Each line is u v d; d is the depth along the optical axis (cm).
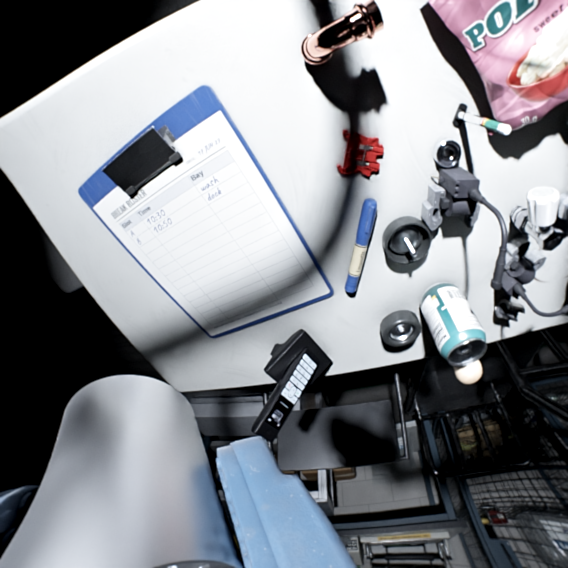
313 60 23.1
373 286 41.5
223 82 26.2
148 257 39.5
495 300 42.1
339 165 30.7
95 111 27.5
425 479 188.8
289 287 41.7
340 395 197.1
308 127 28.8
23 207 115.2
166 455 5.1
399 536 132.2
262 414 41.5
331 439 84.4
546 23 18.3
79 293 148.9
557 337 155.4
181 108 27.5
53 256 88.3
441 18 21.1
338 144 29.7
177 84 26.2
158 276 41.6
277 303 43.7
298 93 26.7
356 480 212.7
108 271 42.1
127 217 35.7
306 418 90.6
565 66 19.5
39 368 210.8
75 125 28.4
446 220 34.3
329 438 84.7
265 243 37.4
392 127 28.1
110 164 29.6
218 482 192.1
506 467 116.5
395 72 24.6
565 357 64.2
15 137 28.9
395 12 21.2
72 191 33.8
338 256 38.6
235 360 53.9
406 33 22.1
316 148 30.2
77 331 170.9
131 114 28.0
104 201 34.2
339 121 28.2
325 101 27.0
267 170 32.0
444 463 197.4
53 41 75.7
